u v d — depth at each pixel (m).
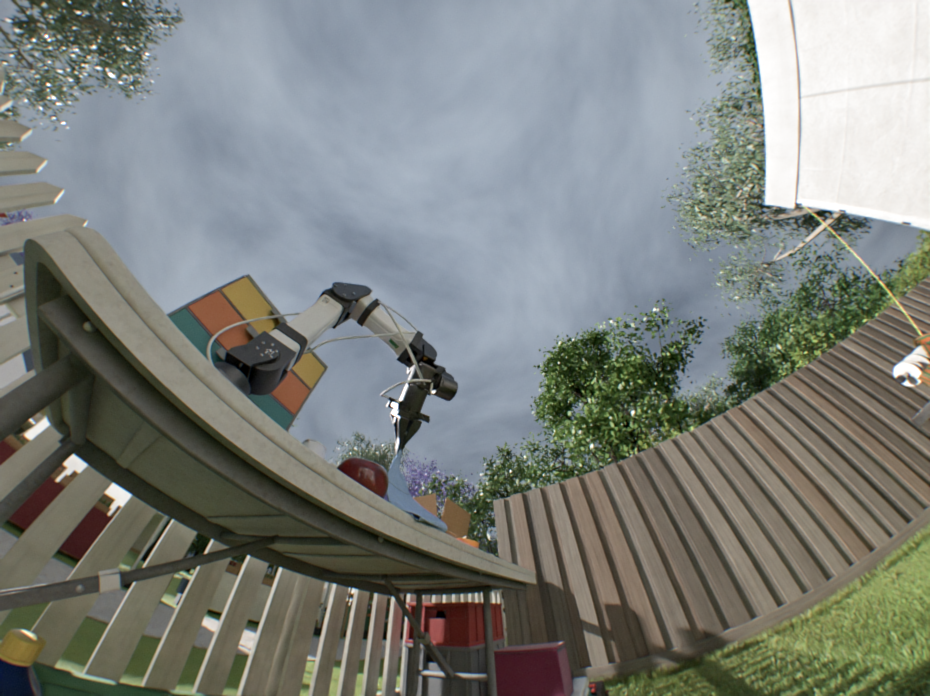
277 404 0.458
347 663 0.500
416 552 0.307
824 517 0.802
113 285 0.095
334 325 0.534
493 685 0.395
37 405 0.068
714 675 0.547
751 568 0.930
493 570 0.422
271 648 0.375
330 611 0.577
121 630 0.165
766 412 1.571
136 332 0.105
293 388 0.514
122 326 0.097
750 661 0.486
